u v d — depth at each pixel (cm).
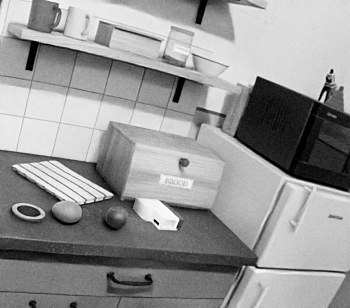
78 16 123.6
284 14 153.3
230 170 150.6
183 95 163.6
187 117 168.7
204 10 146.8
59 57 148.1
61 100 156.2
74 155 168.0
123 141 144.8
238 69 162.8
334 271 148.5
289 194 122.2
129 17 145.6
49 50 146.3
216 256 125.1
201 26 151.2
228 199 150.8
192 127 172.4
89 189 141.3
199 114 170.0
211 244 129.9
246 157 142.5
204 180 147.2
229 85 138.6
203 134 167.2
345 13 157.2
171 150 140.4
